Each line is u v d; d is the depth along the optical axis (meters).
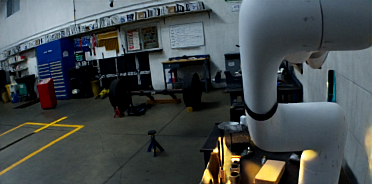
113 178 2.662
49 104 6.677
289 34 0.231
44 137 4.191
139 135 4.010
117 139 3.899
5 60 9.762
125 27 7.486
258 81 0.282
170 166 2.887
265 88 0.288
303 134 0.349
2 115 6.601
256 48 0.252
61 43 7.573
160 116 4.976
